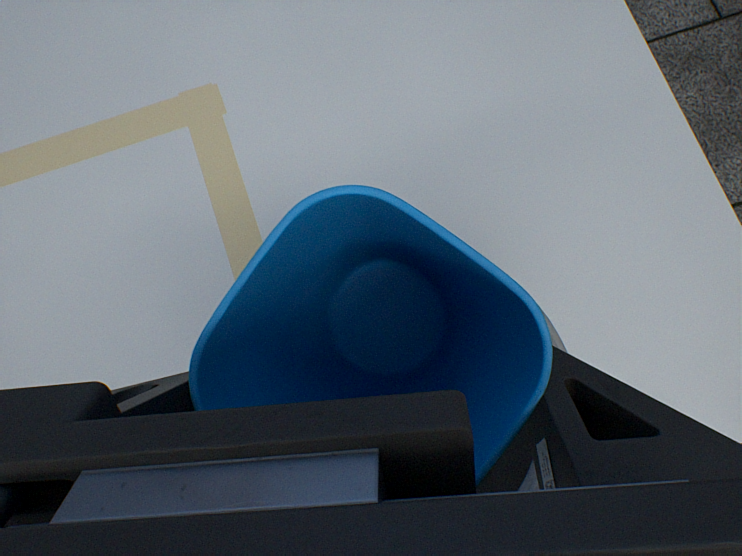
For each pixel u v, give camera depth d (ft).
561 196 1.390
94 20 1.505
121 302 1.330
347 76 1.466
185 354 1.302
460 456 0.217
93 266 1.350
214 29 1.499
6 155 1.415
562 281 1.341
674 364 1.296
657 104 1.447
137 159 1.413
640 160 1.412
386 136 1.427
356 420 0.220
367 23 1.503
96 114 1.442
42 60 1.478
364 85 1.460
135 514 0.202
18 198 1.390
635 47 1.485
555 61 1.476
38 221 1.376
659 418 0.306
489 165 1.409
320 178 1.401
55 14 1.510
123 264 1.351
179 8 1.514
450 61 1.476
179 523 0.186
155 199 1.389
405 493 0.229
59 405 0.255
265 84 1.461
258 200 1.388
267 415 0.230
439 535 0.169
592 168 1.407
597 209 1.382
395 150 1.418
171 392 0.338
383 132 1.430
